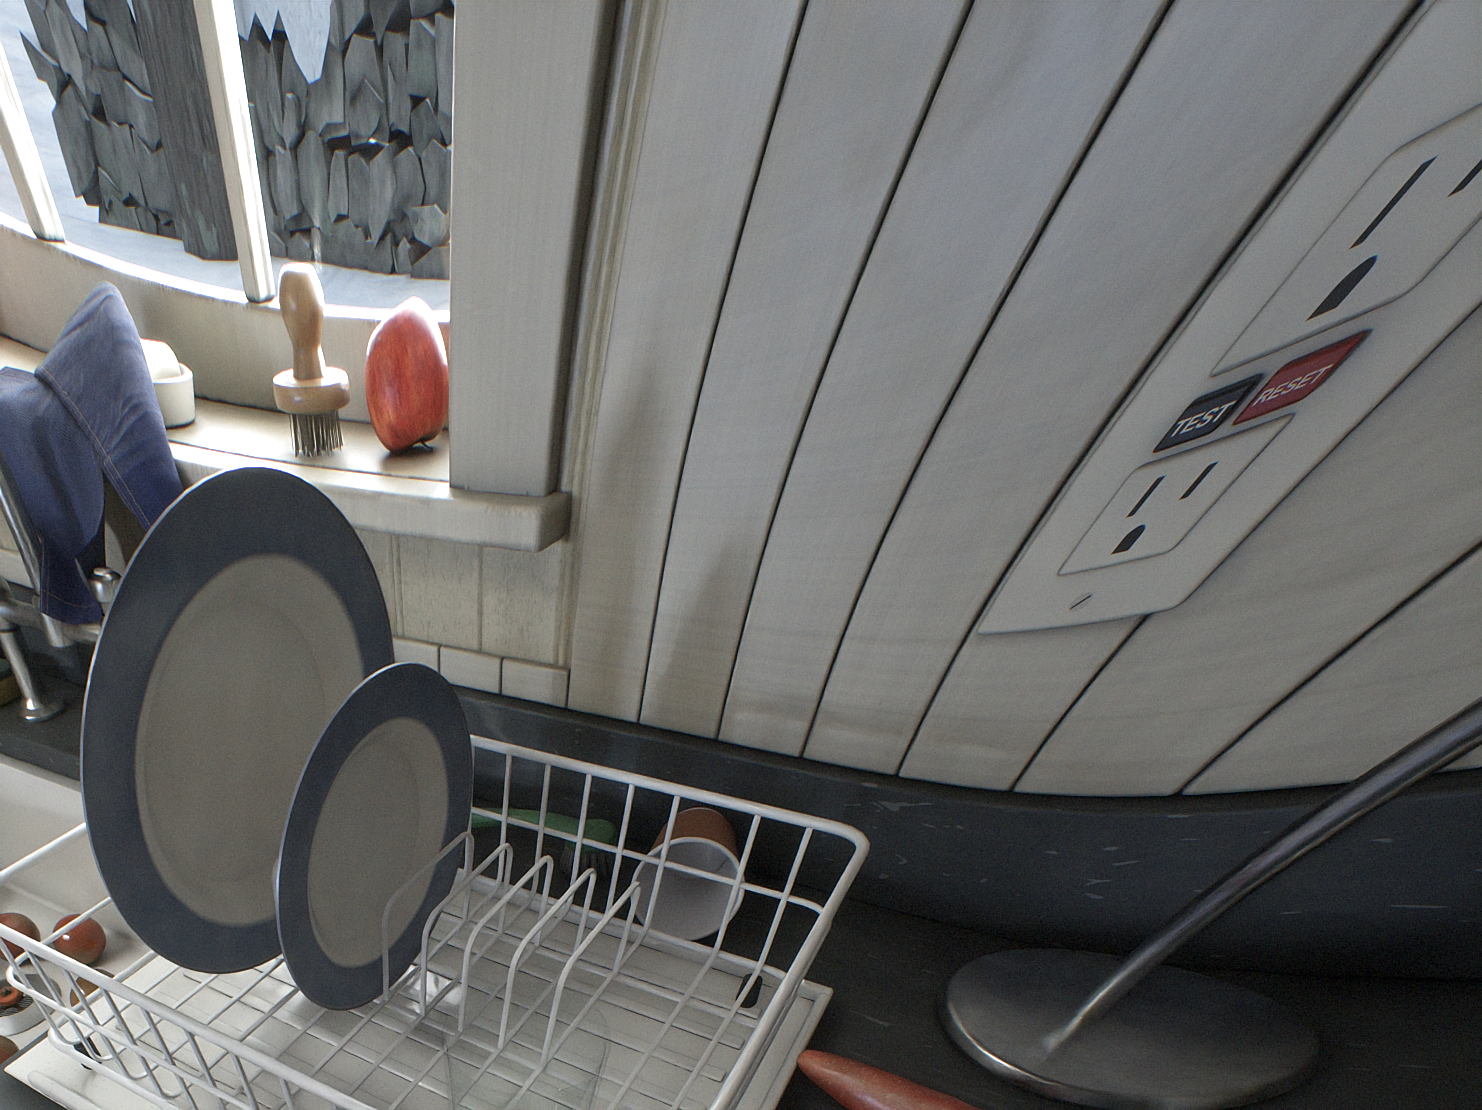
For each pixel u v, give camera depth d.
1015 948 0.577
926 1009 0.541
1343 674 0.479
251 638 0.443
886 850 0.588
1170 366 0.447
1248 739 0.496
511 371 0.550
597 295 0.528
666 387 0.518
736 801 0.471
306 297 0.645
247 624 0.436
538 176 0.512
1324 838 0.430
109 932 1.057
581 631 0.627
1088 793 0.526
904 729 0.548
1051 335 0.456
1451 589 0.463
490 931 0.573
